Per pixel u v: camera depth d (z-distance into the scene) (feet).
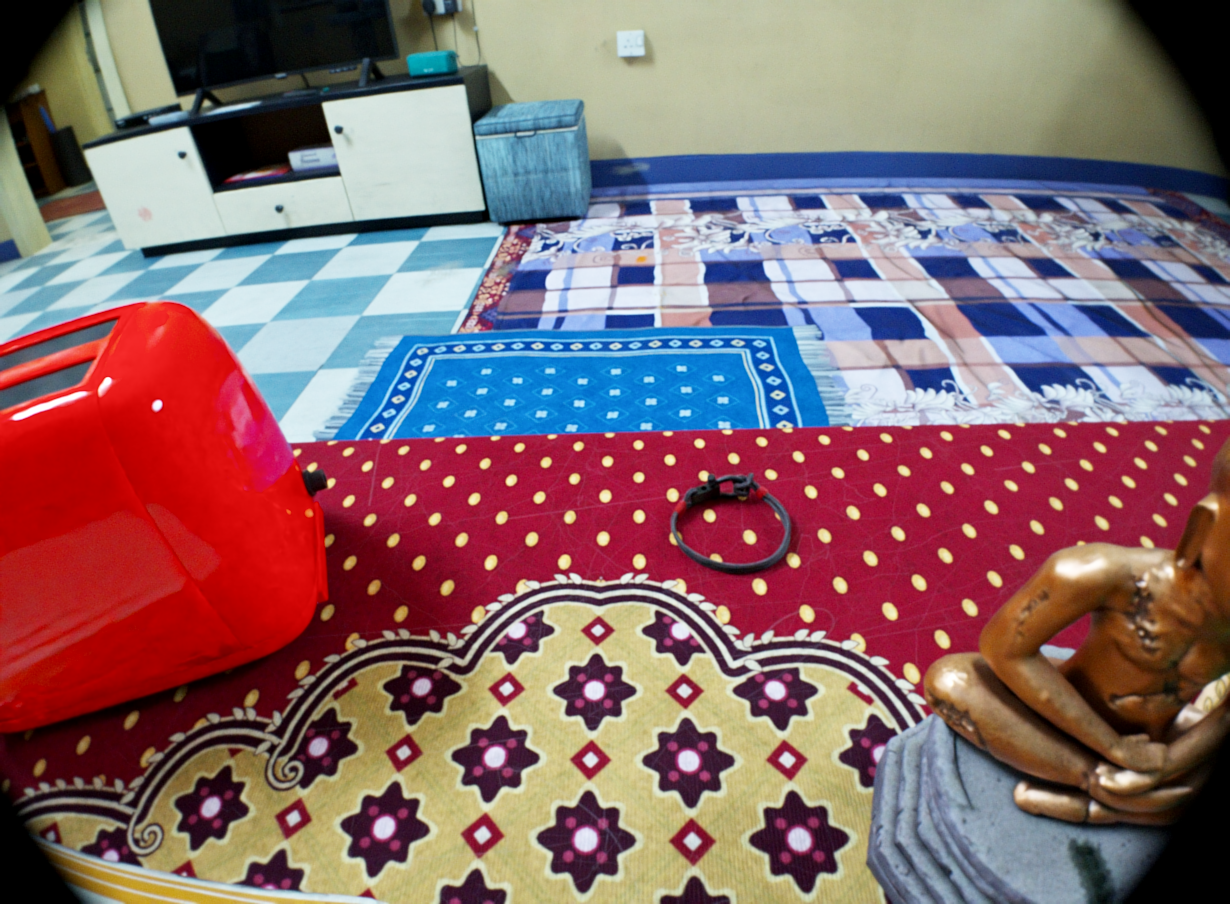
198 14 6.385
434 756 0.962
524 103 7.205
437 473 1.538
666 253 6.185
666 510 1.380
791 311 4.996
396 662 1.107
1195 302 4.839
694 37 7.088
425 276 6.205
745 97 7.503
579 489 1.452
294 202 7.187
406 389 4.449
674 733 0.972
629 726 0.987
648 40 7.137
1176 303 4.830
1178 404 3.684
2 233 8.815
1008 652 0.583
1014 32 6.698
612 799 0.895
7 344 0.942
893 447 1.497
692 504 1.371
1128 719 0.536
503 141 6.584
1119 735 0.553
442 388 4.409
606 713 1.007
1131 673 0.516
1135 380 3.928
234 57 6.733
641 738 0.969
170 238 7.497
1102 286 5.116
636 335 4.828
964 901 0.648
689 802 0.884
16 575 0.776
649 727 0.983
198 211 7.262
